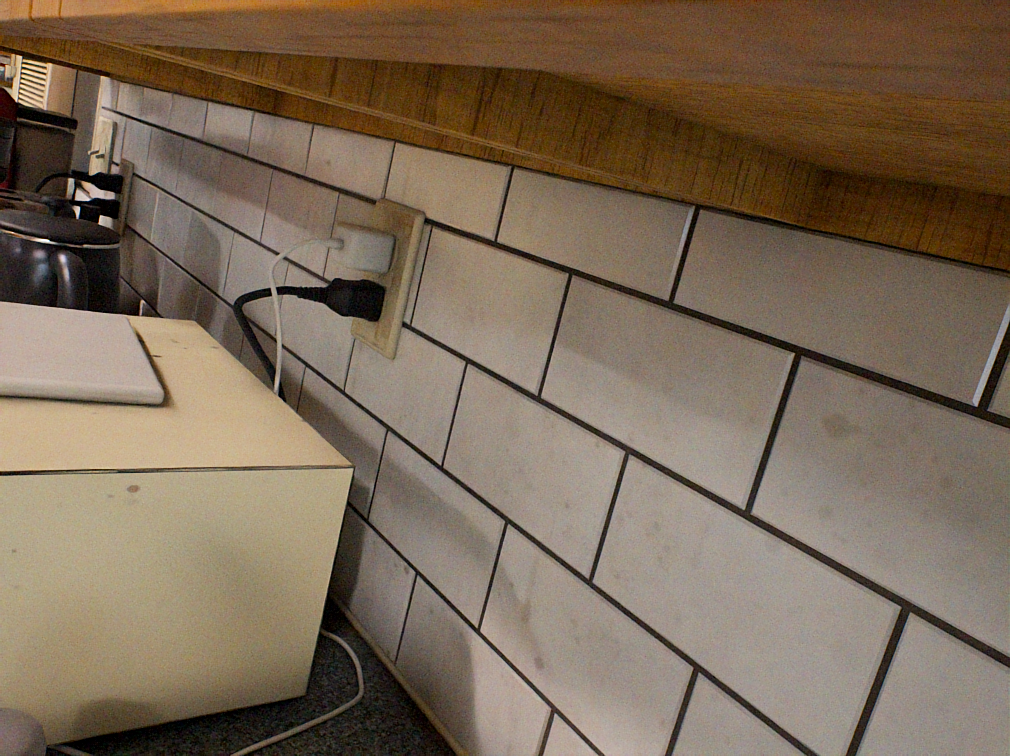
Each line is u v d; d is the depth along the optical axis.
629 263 0.448
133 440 0.475
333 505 0.516
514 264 0.526
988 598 0.299
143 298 1.196
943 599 0.311
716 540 0.393
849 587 0.340
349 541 0.674
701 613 0.398
